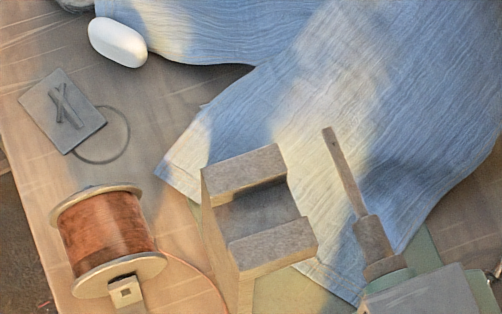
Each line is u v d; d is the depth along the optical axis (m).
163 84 1.100
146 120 1.088
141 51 1.071
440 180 1.037
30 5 1.125
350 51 1.026
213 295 1.035
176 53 1.089
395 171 1.030
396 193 1.042
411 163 1.023
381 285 0.860
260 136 1.015
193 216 1.052
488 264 1.049
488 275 1.035
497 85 1.034
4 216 1.909
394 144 1.015
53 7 1.124
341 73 1.020
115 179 1.069
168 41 1.087
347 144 1.014
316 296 1.024
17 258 1.886
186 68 1.106
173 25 1.084
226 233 0.880
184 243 1.050
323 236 1.039
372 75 1.019
